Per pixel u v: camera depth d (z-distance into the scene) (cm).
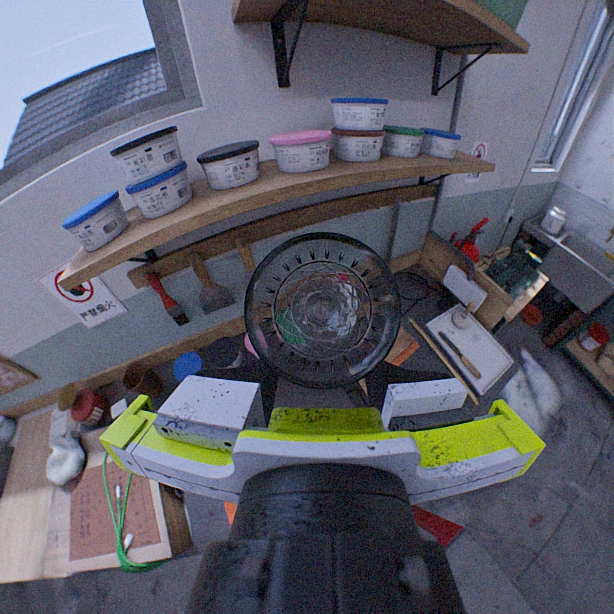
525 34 29.9
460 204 78.8
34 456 37.4
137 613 41.9
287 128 38.1
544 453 82.7
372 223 66.9
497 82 41.5
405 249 83.6
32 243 26.1
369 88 36.5
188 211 26.7
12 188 20.9
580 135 82.1
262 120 35.1
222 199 27.7
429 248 80.7
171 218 26.1
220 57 23.7
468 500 79.1
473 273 61.9
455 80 38.9
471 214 87.7
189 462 5.9
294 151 29.3
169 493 35.6
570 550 42.8
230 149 27.2
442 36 24.3
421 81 37.6
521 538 56.4
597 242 98.8
